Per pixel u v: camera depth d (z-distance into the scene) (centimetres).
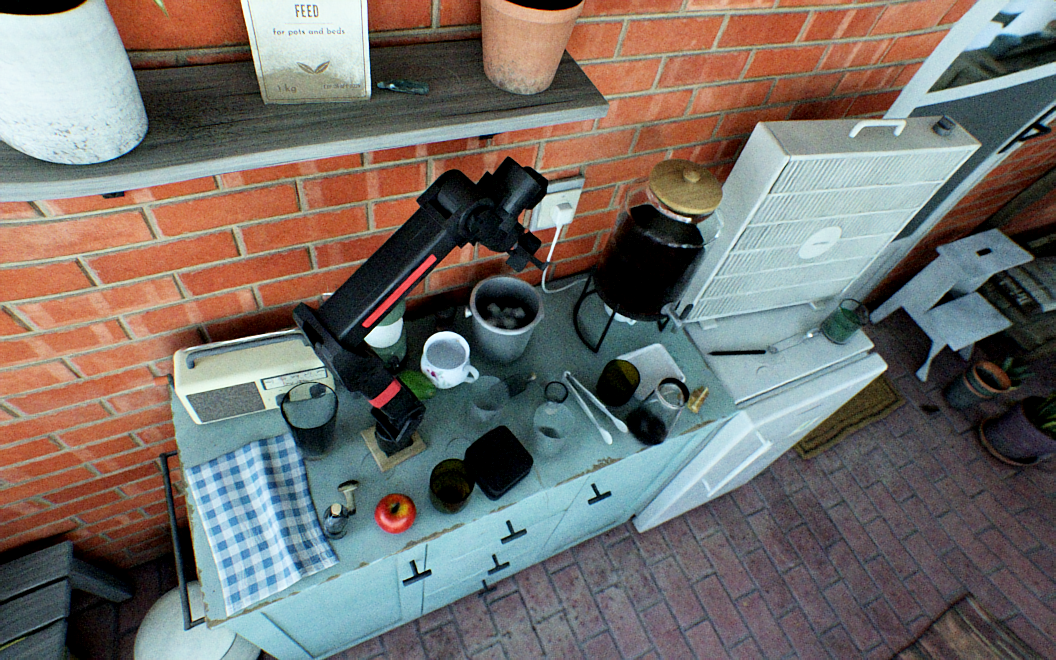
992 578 210.1
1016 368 251.5
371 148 66.6
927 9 120.2
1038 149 213.7
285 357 100.8
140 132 58.3
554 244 121.9
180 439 102.9
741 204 113.1
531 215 117.3
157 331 98.3
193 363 96.0
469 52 78.8
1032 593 210.1
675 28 95.3
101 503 131.9
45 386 97.1
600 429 116.8
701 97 111.6
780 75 117.0
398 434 102.7
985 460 240.0
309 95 66.2
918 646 190.2
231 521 96.2
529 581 182.0
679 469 161.8
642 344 133.4
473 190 70.4
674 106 110.4
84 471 119.9
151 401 111.8
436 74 74.6
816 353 143.8
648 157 119.1
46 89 49.5
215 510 96.9
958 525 219.9
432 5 75.2
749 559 198.4
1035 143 208.1
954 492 228.2
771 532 205.4
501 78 73.5
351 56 64.0
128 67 54.6
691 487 160.1
